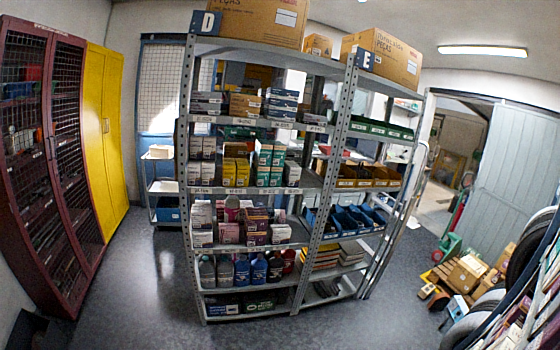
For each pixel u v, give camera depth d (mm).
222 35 635
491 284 1176
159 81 1953
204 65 2070
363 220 1365
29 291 470
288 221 1307
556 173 999
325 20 2165
